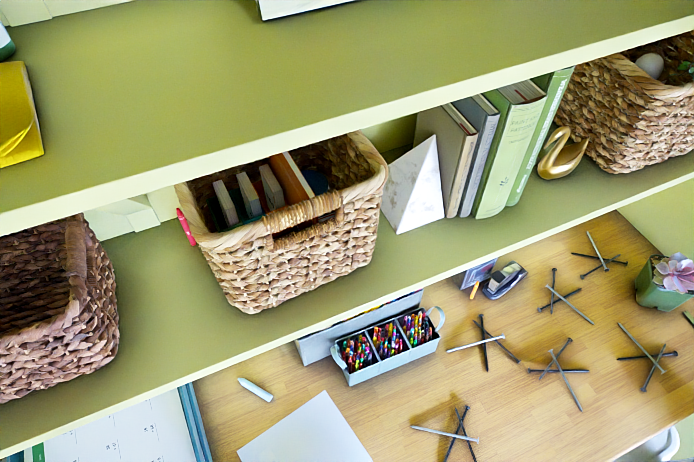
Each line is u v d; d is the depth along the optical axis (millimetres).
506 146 599
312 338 975
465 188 673
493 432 976
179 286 641
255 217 629
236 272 515
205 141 345
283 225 485
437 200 698
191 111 367
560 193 745
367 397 1021
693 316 1140
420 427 977
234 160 351
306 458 946
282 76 395
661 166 782
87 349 519
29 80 390
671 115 665
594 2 472
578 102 770
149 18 453
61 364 516
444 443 963
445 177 676
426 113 665
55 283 644
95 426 898
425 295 1176
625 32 437
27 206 307
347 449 956
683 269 1077
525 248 1265
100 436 887
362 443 964
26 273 621
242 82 390
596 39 430
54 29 441
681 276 1073
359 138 553
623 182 760
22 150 335
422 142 673
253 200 609
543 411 1002
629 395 1023
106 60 410
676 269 1082
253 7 466
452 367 1062
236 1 474
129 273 654
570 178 765
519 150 615
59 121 359
